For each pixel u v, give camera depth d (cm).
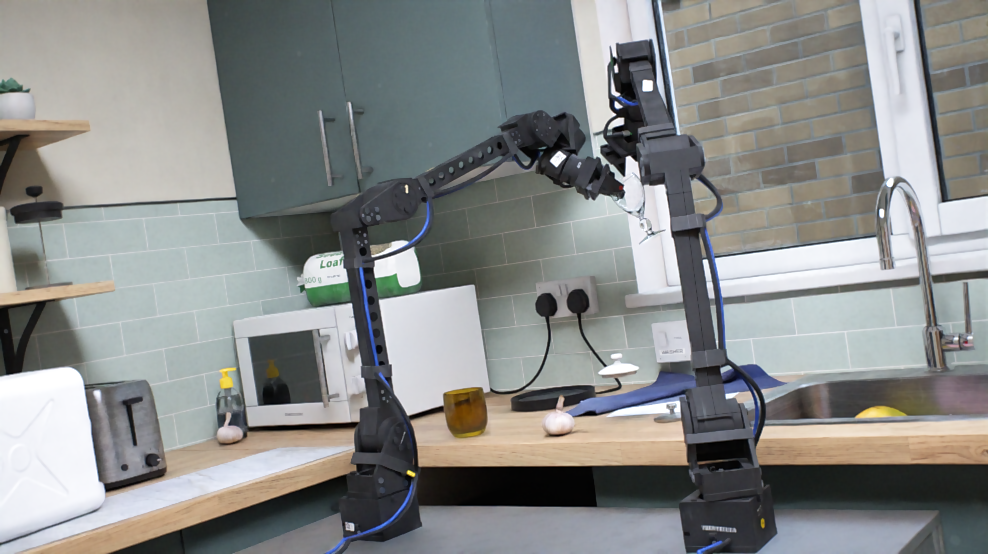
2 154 231.7
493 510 188.8
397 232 290.5
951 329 208.5
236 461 221.8
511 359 272.0
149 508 183.0
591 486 229.7
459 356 259.7
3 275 211.7
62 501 179.3
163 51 265.6
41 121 215.1
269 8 262.9
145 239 256.2
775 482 169.9
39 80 240.0
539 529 171.0
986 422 153.8
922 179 219.0
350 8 247.2
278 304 284.7
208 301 268.0
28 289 217.3
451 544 169.8
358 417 244.7
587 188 215.0
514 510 186.4
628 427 193.8
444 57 232.5
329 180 250.5
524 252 266.4
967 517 153.2
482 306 275.8
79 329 241.0
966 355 207.3
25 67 237.8
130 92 257.3
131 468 210.9
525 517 180.2
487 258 273.3
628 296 248.0
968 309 199.0
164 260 259.6
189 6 273.0
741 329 234.3
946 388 198.1
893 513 150.8
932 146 219.7
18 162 234.3
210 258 269.8
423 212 284.4
